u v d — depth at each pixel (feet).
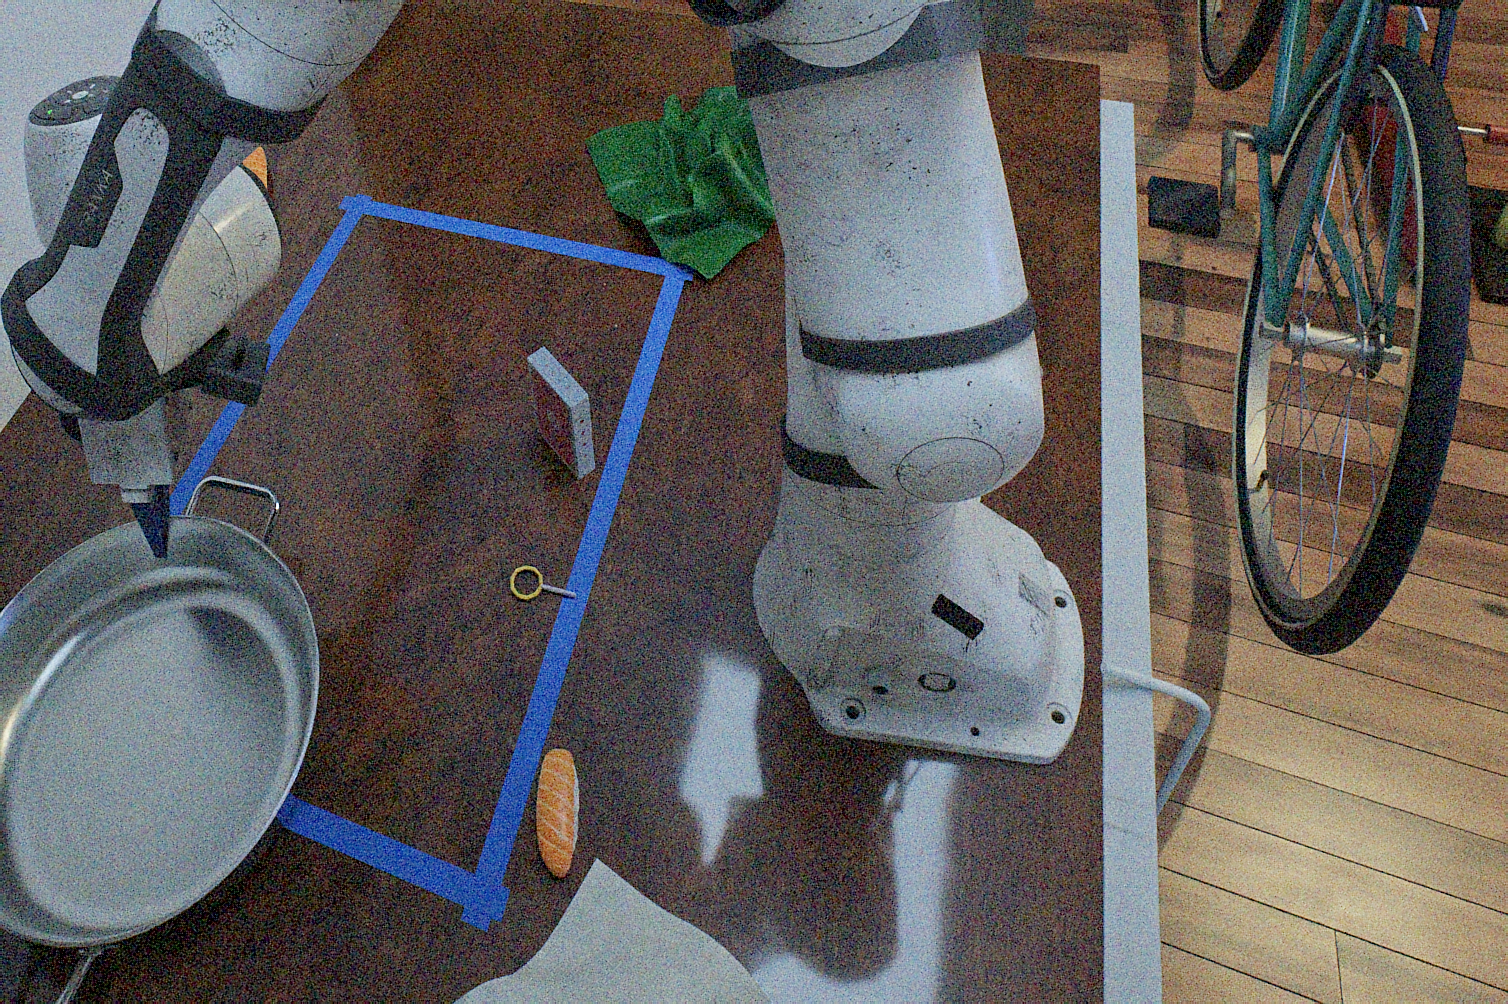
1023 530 2.877
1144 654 2.636
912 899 2.359
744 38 1.737
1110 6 8.543
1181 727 5.059
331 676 2.880
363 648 2.919
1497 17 7.856
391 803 2.645
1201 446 5.975
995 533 2.566
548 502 3.135
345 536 3.155
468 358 3.528
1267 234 5.297
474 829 2.579
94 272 1.993
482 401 3.406
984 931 2.302
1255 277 5.737
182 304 2.194
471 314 3.652
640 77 4.358
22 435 3.579
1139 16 8.416
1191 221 5.550
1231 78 6.848
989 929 2.304
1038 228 3.551
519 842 2.546
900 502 2.255
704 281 3.603
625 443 3.229
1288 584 4.872
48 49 3.571
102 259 1.973
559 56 4.525
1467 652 5.098
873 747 2.574
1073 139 3.794
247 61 1.789
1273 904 4.562
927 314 1.779
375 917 2.484
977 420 1.754
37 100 3.556
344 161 4.273
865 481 2.243
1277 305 4.824
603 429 3.273
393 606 2.988
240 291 2.336
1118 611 2.713
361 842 2.594
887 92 1.669
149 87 1.809
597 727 2.695
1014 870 2.368
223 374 2.700
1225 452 5.932
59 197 2.390
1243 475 5.507
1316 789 4.816
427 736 2.740
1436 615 5.226
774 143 1.841
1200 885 4.642
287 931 2.491
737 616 2.832
